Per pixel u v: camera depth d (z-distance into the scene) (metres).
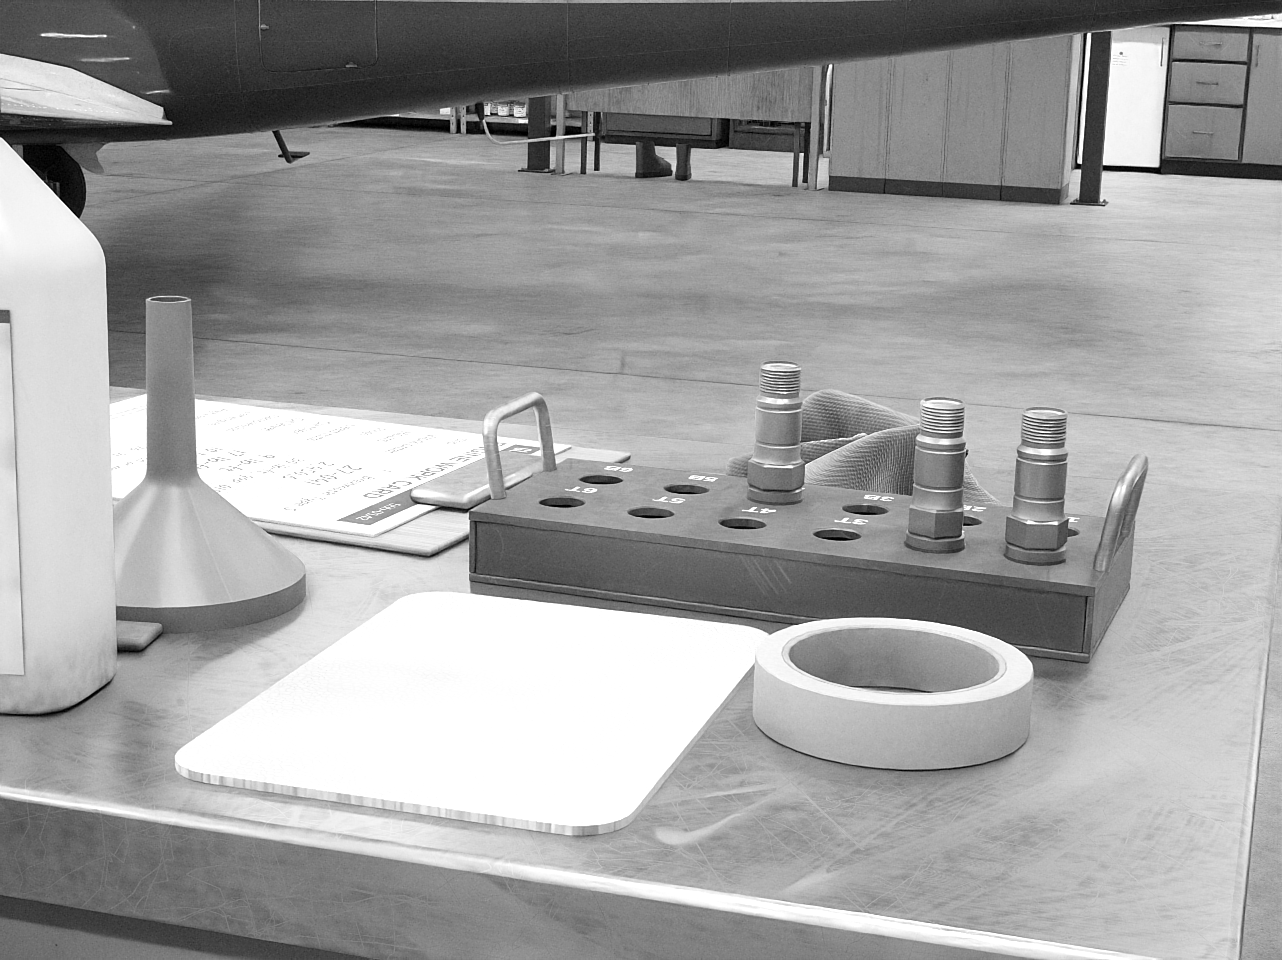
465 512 1.060
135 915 0.706
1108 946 0.618
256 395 5.918
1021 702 0.767
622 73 6.907
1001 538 0.929
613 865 0.663
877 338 7.101
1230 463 5.446
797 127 11.673
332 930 0.685
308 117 6.922
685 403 5.980
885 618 0.838
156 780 0.720
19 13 6.564
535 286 7.989
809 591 0.903
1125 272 8.819
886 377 6.439
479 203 10.551
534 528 0.940
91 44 6.607
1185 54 12.888
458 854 0.669
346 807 0.702
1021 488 0.888
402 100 6.901
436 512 1.058
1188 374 6.630
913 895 0.648
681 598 0.923
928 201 11.228
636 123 13.973
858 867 0.667
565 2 6.714
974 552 0.906
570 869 0.660
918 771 0.748
